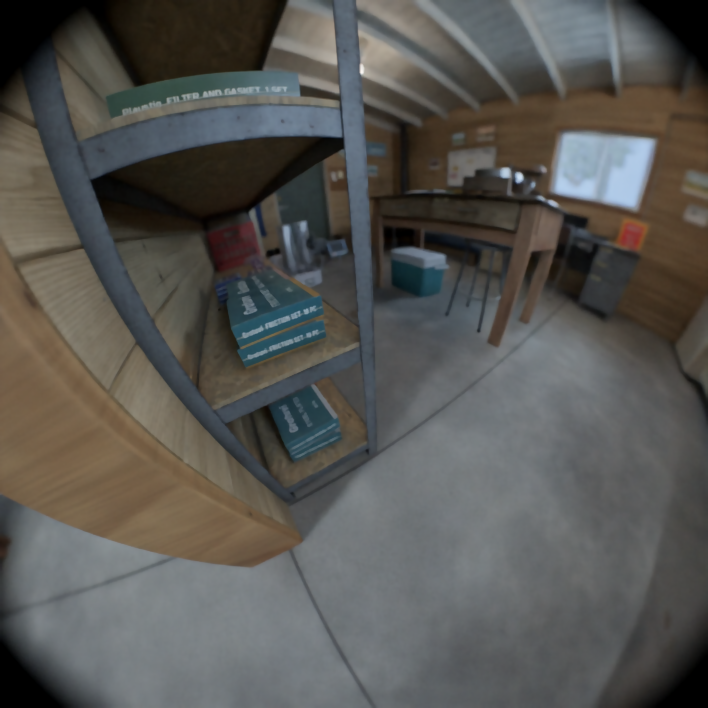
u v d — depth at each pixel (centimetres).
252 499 39.5
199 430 31.6
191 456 25.2
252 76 14.5
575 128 114.8
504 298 110.3
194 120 12.9
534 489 60.4
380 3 60.5
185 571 44.1
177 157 21.3
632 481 49.7
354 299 197.4
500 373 109.3
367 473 74.5
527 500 58.1
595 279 144.8
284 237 190.7
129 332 20.0
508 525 53.4
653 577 23.4
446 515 59.9
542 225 83.3
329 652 31.7
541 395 93.7
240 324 35.3
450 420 89.5
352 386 110.2
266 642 32.5
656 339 123.6
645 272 124.7
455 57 109.0
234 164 34.5
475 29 70.0
